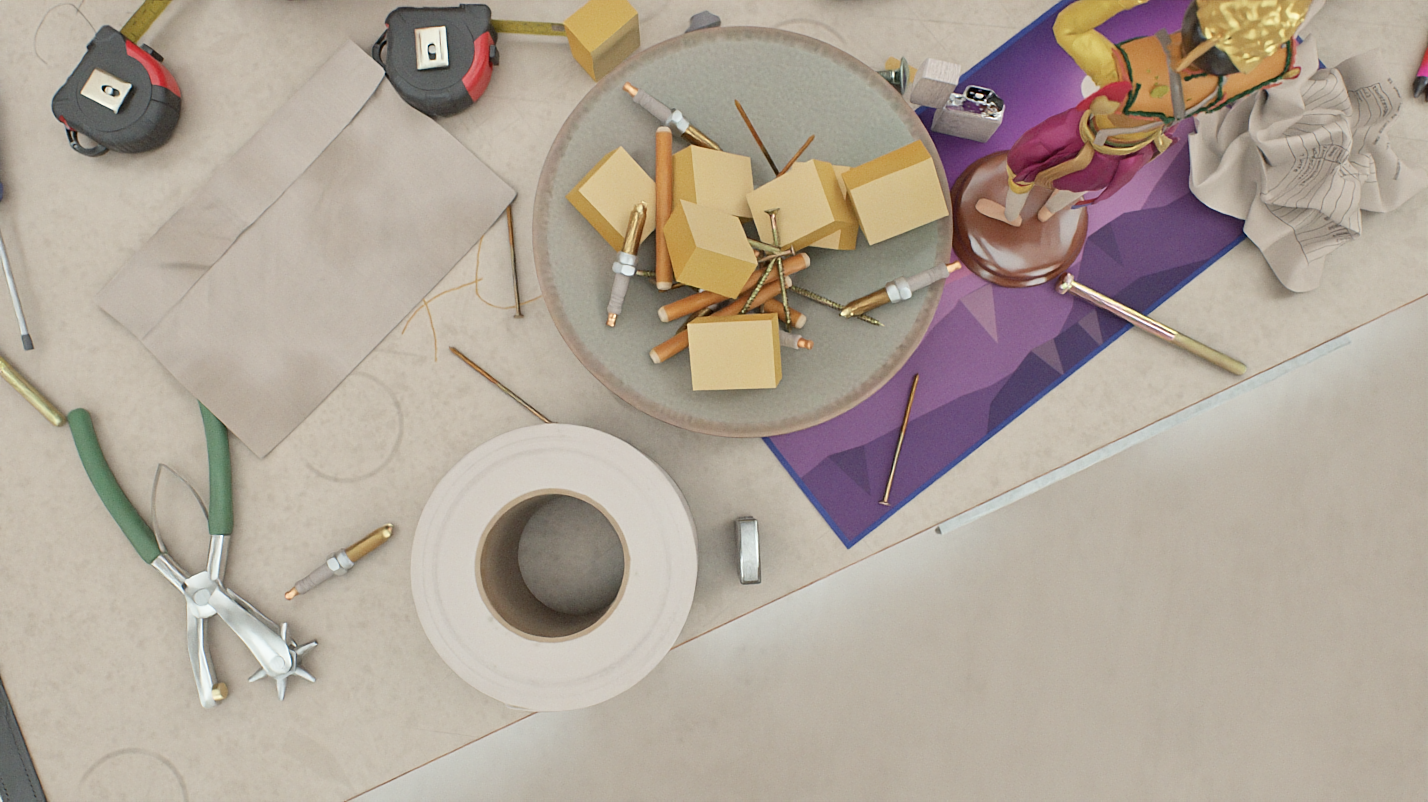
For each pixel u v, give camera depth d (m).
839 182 0.589
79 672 0.614
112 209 0.646
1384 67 0.606
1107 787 1.338
